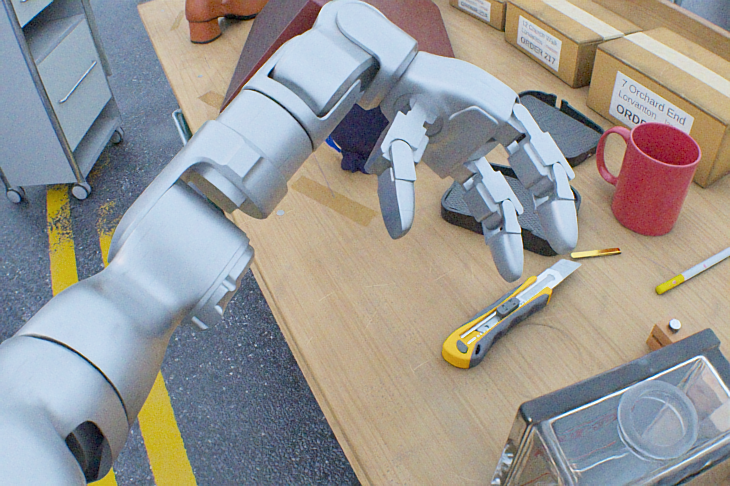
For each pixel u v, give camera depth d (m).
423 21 0.825
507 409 0.446
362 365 0.488
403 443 0.433
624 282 0.528
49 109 1.756
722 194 0.609
